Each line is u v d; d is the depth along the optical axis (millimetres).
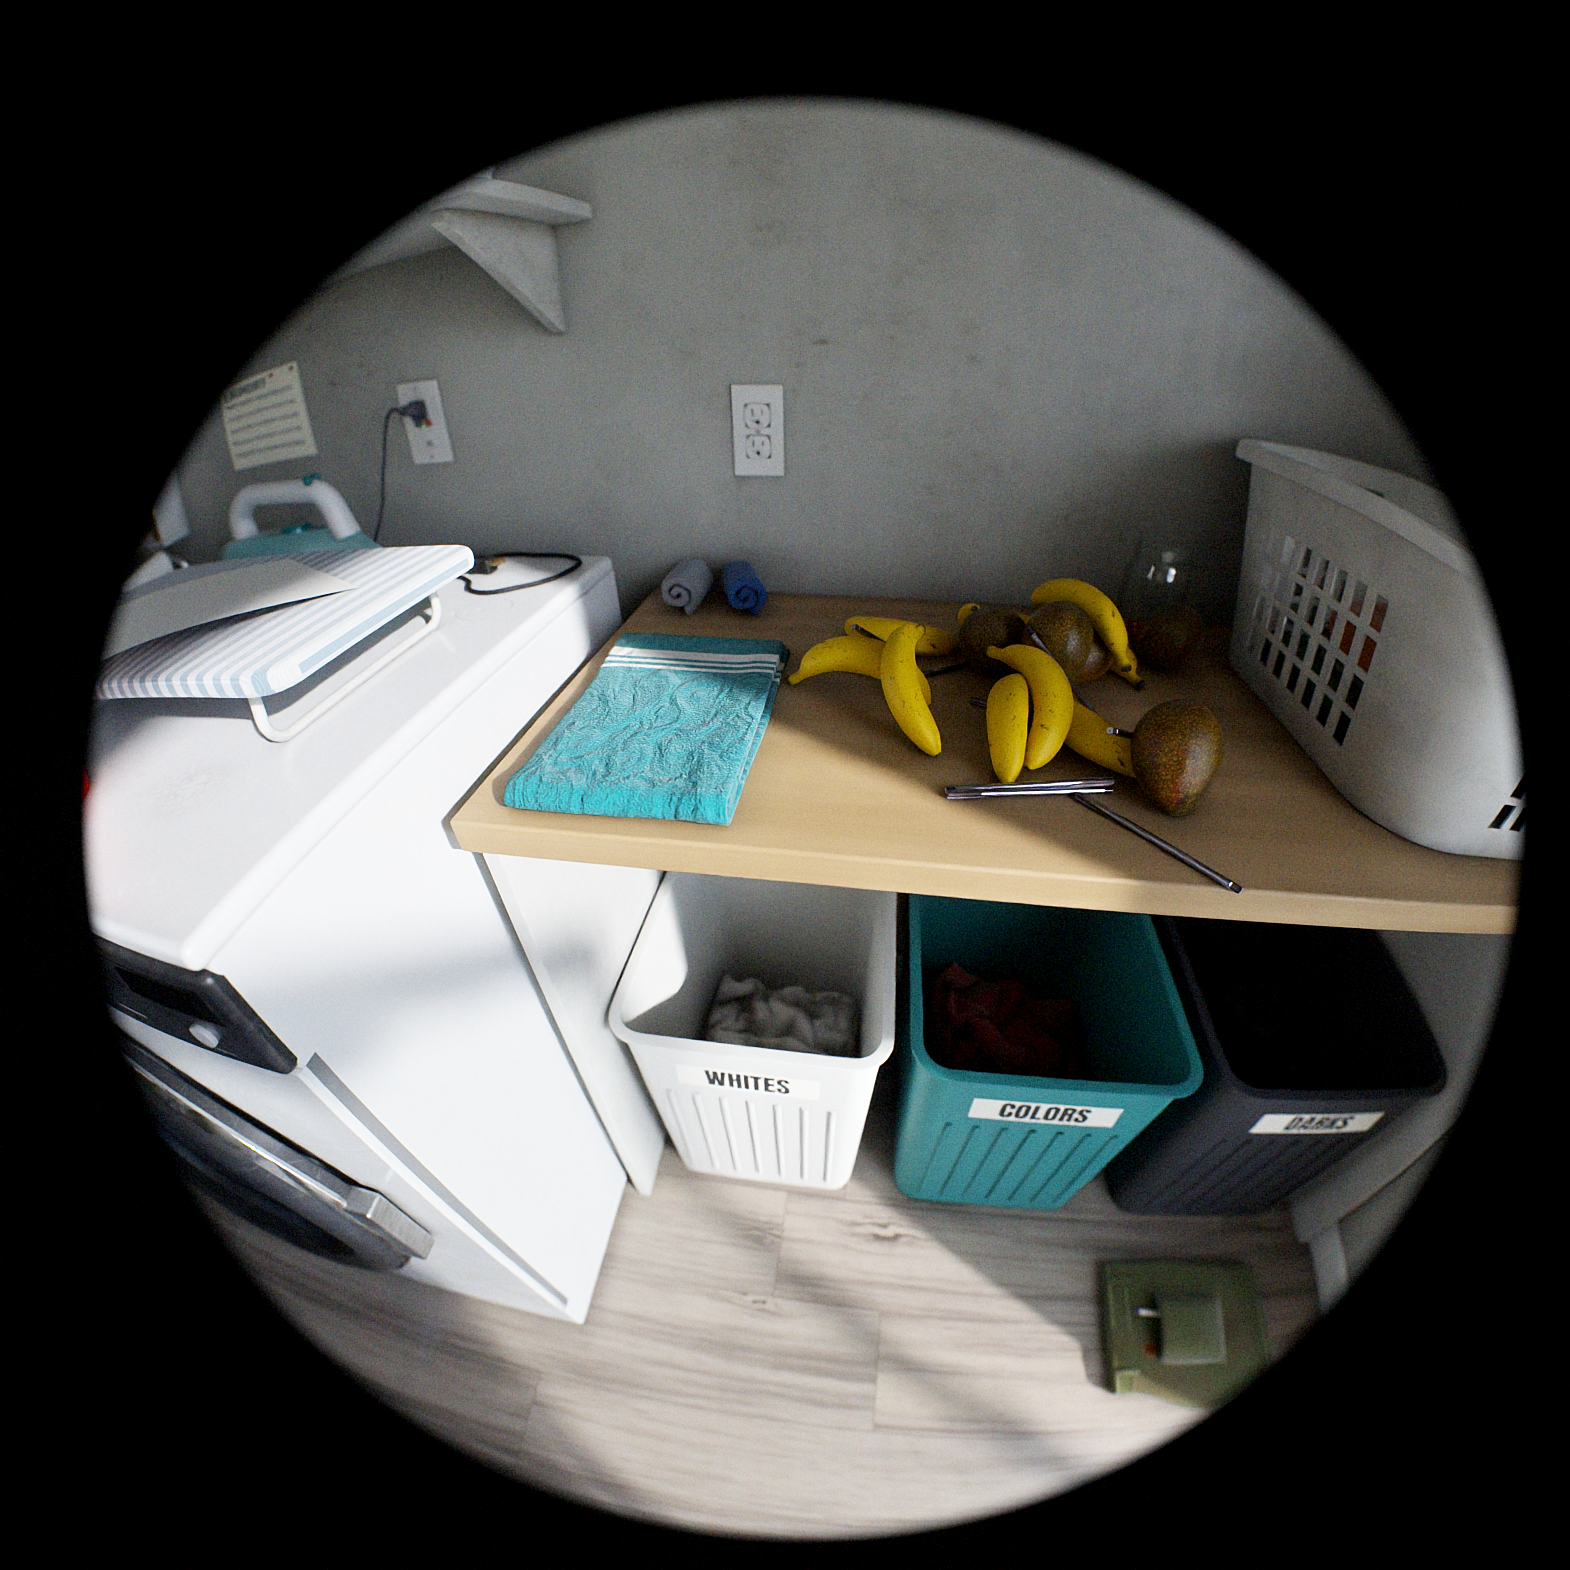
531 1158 738
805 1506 727
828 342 728
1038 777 564
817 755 590
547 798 510
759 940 1345
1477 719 393
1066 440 762
